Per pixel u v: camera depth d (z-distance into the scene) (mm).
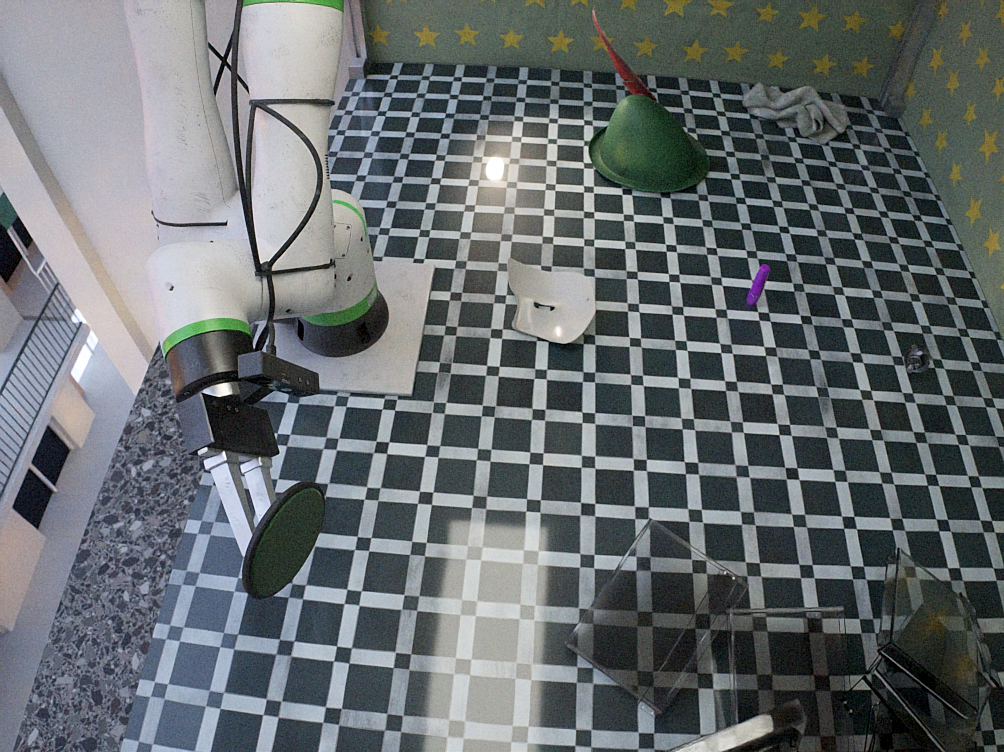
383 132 1488
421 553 942
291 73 795
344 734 804
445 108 1541
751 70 1595
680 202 1361
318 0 779
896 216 1353
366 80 1611
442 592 911
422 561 936
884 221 1343
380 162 1427
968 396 1095
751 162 1441
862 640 867
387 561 935
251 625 880
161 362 2232
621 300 1209
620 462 1025
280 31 774
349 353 1121
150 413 2116
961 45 1293
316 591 909
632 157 1362
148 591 1786
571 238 1297
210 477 1005
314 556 937
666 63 1605
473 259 1264
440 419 1067
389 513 976
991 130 1203
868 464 1022
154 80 858
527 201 1357
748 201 1367
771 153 1462
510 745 800
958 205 1322
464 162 1427
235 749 789
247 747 791
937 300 1220
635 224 1321
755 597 905
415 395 1092
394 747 797
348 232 966
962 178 1307
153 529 1891
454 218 1327
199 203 944
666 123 1343
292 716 815
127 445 2048
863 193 1392
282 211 842
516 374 1116
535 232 1306
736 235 1308
